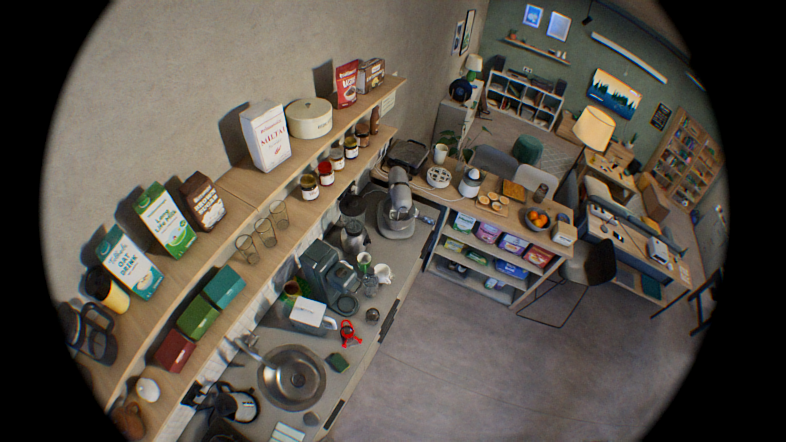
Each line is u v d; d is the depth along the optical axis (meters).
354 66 1.005
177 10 0.390
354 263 1.610
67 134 0.259
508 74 4.348
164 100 0.493
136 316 0.456
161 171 0.567
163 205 0.492
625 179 3.255
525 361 2.015
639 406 1.442
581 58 3.620
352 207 1.403
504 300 2.319
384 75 1.342
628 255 2.288
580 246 1.967
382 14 1.217
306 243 1.524
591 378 1.818
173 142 0.572
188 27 0.448
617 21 2.687
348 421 1.676
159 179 0.569
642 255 1.849
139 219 0.538
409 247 1.708
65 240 0.306
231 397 0.866
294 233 1.061
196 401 0.918
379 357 2.047
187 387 0.615
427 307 2.364
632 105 3.481
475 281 2.445
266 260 0.971
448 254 2.276
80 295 0.358
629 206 3.472
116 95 0.357
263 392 1.072
